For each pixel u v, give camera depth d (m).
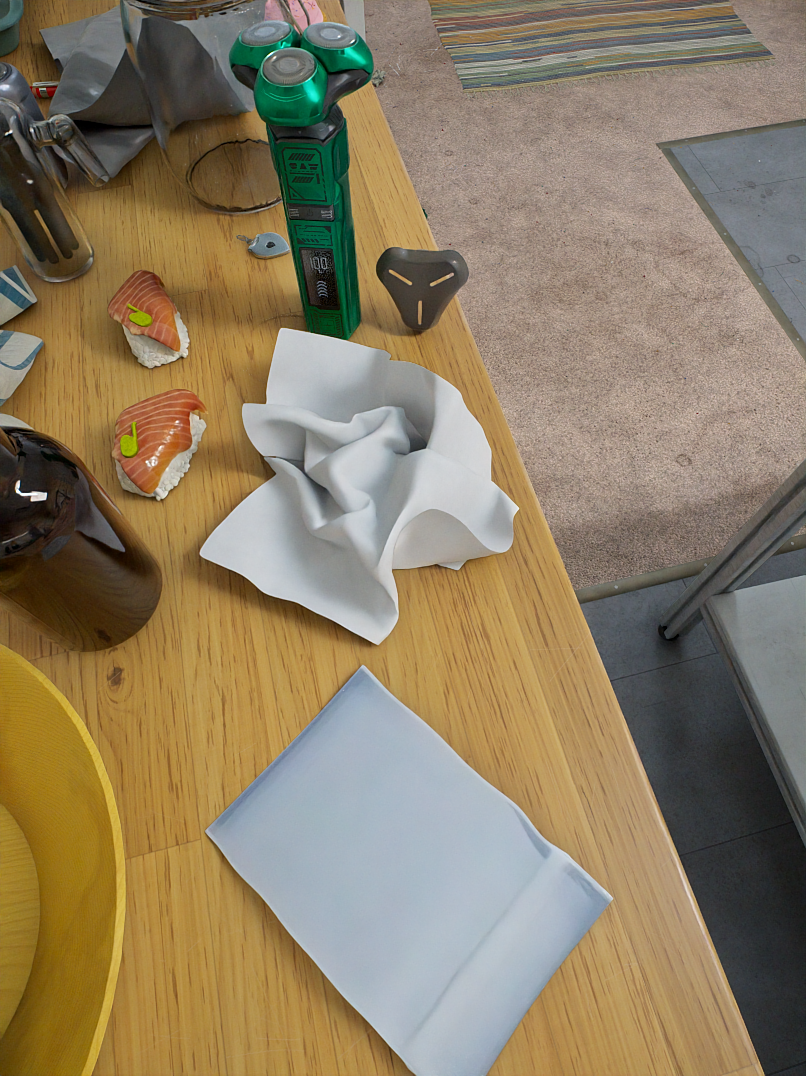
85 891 0.252
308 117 0.293
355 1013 0.270
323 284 0.395
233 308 0.447
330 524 0.333
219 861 0.296
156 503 0.379
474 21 2.268
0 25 0.554
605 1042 0.265
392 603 0.331
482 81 2.107
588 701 0.327
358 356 0.400
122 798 0.308
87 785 0.257
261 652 0.339
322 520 0.351
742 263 1.733
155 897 0.290
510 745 0.318
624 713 1.215
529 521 0.372
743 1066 0.262
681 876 0.292
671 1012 0.270
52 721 0.268
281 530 0.366
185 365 0.425
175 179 0.508
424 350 0.429
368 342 0.432
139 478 0.362
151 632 0.344
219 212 0.490
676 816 1.136
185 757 0.316
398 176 0.508
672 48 2.189
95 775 0.253
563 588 0.354
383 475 0.359
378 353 0.400
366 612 0.345
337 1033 0.267
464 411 0.352
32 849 0.290
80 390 0.416
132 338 0.411
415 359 0.426
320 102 0.292
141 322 0.403
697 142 1.966
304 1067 0.262
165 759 0.316
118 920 0.230
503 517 0.351
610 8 2.301
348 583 0.351
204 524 0.373
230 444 0.397
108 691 0.331
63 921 0.261
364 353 0.401
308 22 0.417
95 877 0.248
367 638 0.334
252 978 0.276
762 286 1.695
